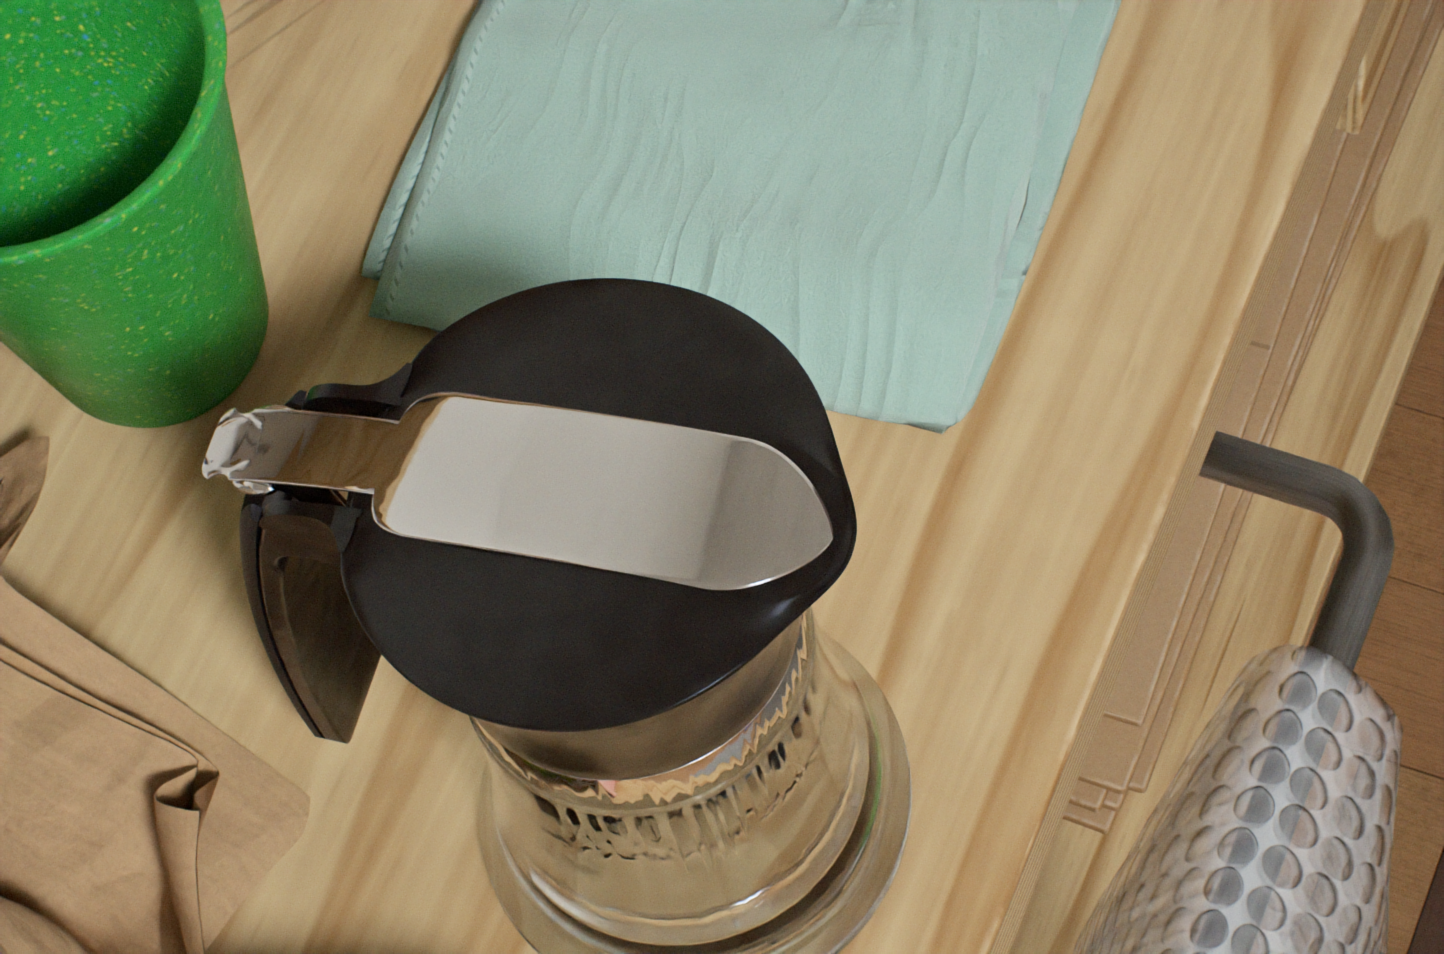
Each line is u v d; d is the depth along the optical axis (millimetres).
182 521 705
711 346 543
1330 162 1407
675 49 731
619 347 545
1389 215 1441
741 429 533
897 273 691
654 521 527
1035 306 701
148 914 660
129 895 664
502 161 723
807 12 734
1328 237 1399
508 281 710
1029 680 663
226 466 557
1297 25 724
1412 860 1517
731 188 710
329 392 556
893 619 673
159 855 665
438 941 655
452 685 524
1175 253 702
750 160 714
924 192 704
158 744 661
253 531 557
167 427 716
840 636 673
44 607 700
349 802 671
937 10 724
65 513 710
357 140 743
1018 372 695
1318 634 773
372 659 655
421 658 527
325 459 549
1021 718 660
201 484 709
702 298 549
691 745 556
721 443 531
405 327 719
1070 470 683
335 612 627
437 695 524
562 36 733
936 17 723
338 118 746
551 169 719
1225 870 752
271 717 682
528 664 522
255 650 689
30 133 697
